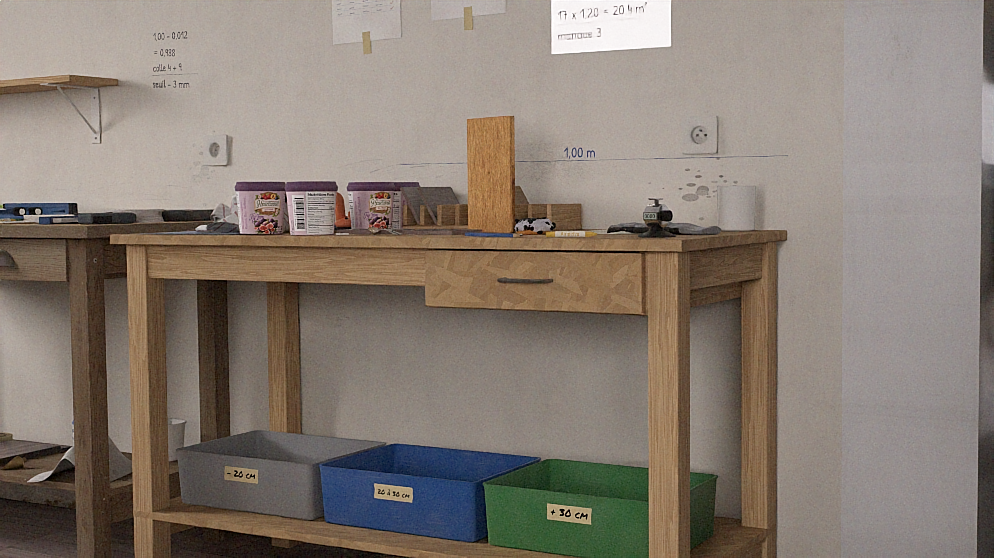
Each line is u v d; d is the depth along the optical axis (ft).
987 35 9.180
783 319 9.837
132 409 10.479
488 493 9.302
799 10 9.647
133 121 12.819
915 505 9.451
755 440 9.746
